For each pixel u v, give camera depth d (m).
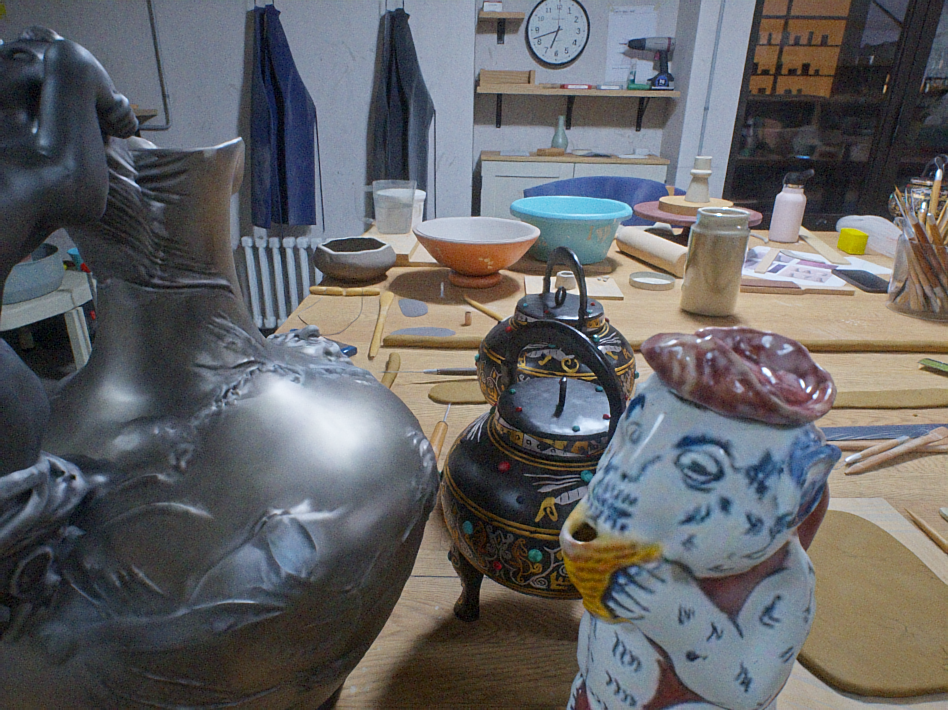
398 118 2.561
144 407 0.272
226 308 0.293
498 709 0.372
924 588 0.449
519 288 1.188
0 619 0.220
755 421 0.188
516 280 1.239
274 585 0.244
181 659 0.233
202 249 0.277
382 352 0.879
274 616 0.244
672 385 0.184
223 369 0.288
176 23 2.496
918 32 2.635
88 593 0.227
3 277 0.194
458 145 2.655
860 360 0.892
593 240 1.280
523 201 1.396
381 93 2.466
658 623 0.202
